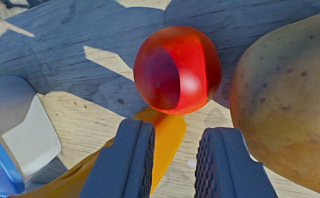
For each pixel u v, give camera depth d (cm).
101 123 21.5
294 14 11.2
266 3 11.5
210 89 11.2
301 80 6.9
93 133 22.7
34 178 34.3
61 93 22.0
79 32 17.6
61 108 23.1
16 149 20.9
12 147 20.5
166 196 22.4
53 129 25.2
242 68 9.0
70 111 22.7
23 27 20.0
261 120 7.9
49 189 10.0
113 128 21.1
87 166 10.7
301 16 11.2
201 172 6.9
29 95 22.9
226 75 14.2
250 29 12.4
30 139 22.3
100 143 23.0
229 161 5.2
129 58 16.7
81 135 23.8
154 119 14.3
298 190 15.7
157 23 14.5
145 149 5.6
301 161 7.4
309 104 6.8
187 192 20.8
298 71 7.0
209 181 5.7
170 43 10.6
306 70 6.8
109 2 15.3
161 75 10.5
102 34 16.7
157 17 14.3
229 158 5.3
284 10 11.3
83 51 18.3
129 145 5.6
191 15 13.4
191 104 11.3
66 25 17.8
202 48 10.7
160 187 22.2
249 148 9.4
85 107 21.4
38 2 115.1
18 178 20.4
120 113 19.8
